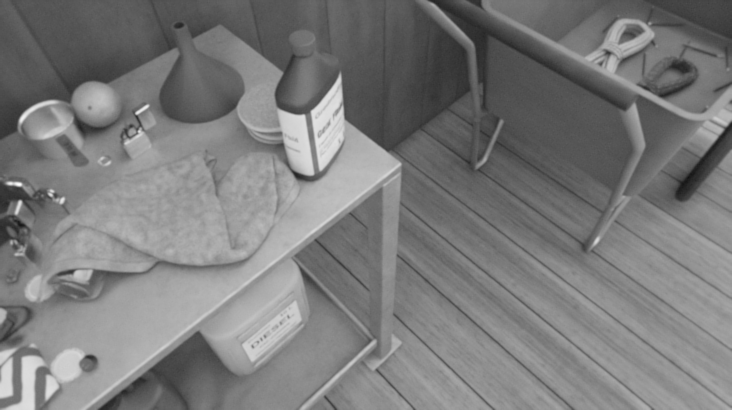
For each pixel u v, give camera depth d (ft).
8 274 2.250
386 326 4.118
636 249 5.260
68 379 1.997
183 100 2.727
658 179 5.765
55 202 2.349
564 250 5.272
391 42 4.848
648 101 3.628
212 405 4.114
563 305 4.928
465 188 5.752
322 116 2.269
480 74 6.584
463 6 2.637
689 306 4.894
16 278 2.241
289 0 3.694
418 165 5.957
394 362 4.649
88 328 2.120
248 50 3.122
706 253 5.216
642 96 3.590
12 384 1.937
